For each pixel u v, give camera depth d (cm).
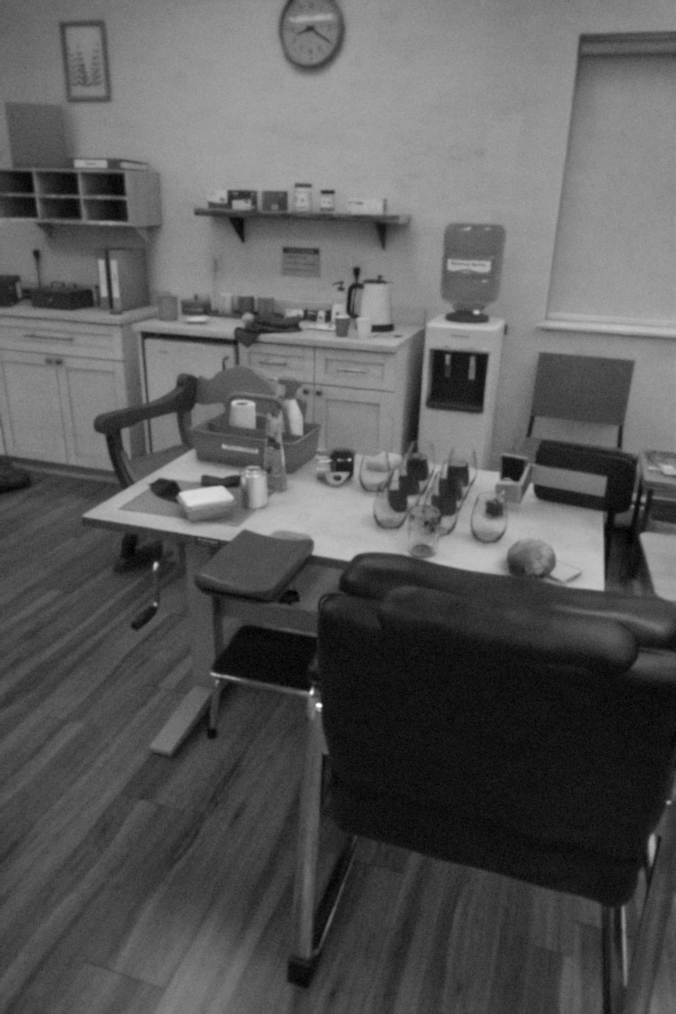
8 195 371.1
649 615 99.0
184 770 203.5
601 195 325.5
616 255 332.2
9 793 194.0
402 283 357.0
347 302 340.4
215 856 177.3
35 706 227.0
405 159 336.8
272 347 327.1
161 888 168.7
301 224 361.7
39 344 377.1
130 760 206.5
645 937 123.3
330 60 331.5
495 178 328.3
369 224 351.9
